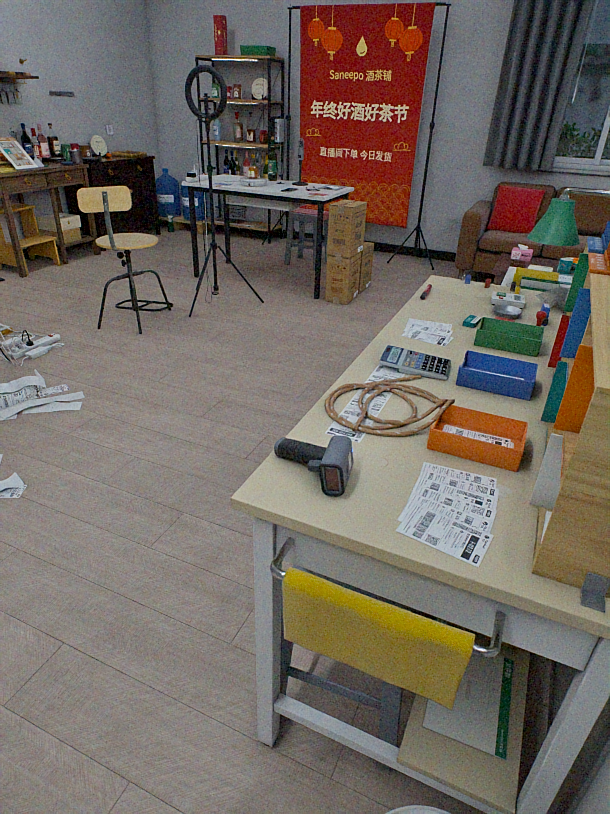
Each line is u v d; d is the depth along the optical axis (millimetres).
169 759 1236
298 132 5290
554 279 2134
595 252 1179
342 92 4692
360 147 4835
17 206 4413
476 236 4319
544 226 1456
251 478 934
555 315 1724
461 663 752
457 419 1098
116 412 2560
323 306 3970
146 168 5372
